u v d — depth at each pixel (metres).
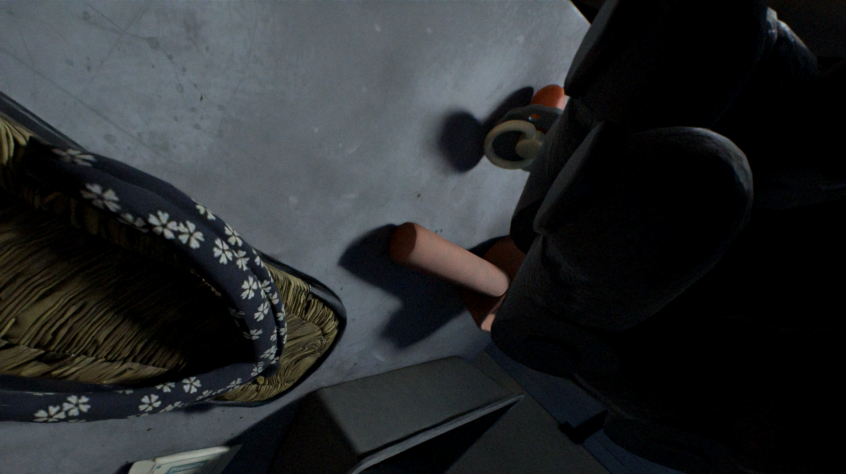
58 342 0.158
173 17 0.127
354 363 0.353
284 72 0.153
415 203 0.245
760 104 0.060
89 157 0.117
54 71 0.122
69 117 0.130
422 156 0.221
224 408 0.290
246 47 0.142
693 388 0.053
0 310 0.139
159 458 0.283
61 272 0.140
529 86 0.230
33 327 0.148
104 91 0.130
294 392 0.330
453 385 0.422
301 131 0.172
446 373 0.437
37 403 0.150
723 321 0.059
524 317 0.051
